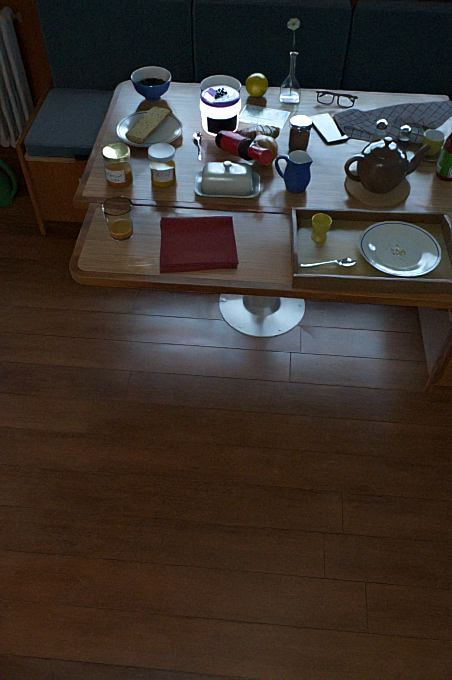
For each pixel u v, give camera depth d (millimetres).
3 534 1816
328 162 1767
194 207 1637
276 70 2453
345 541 1808
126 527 1832
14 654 1611
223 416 2081
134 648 1622
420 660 1607
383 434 2039
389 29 2299
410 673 1587
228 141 1715
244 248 1534
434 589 1722
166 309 2390
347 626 1659
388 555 1782
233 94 1783
